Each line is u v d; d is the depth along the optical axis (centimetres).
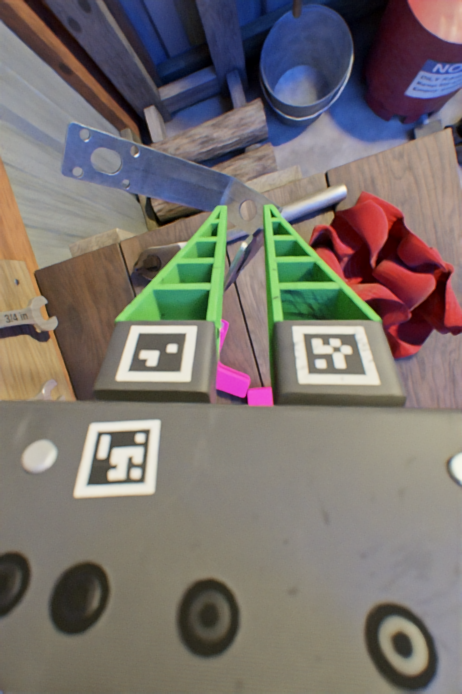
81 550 5.2
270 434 6.2
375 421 6.3
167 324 9.1
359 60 111.4
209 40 91.0
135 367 8.2
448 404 43.8
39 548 5.2
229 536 5.2
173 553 5.1
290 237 12.2
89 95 93.1
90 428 6.5
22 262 47.2
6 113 61.6
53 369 47.9
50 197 67.1
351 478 5.6
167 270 11.0
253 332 46.5
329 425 6.3
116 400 8.2
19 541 5.3
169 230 46.0
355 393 7.4
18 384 41.4
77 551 5.2
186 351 8.4
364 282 41.8
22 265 47.0
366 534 5.1
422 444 5.9
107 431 6.4
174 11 91.6
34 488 5.8
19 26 67.7
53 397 46.6
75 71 83.6
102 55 85.8
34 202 61.9
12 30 68.5
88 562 5.1
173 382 7.9
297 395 7.6
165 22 94.3
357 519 5.2
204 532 5.2
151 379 7.9
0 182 49.2
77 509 5.6
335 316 10.6
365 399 7.5
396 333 42.6
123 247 47.5
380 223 36.6
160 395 7.9
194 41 104.5
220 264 11.1
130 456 6.1
